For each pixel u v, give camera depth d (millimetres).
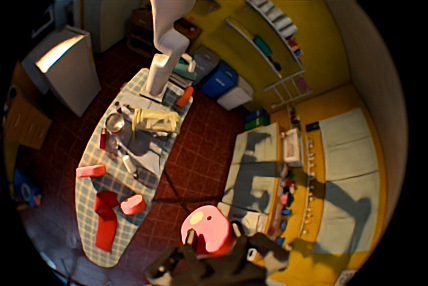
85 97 743
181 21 922
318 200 834
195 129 1670
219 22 1027
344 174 539
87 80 644
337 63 683
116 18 649
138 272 612
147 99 508
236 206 1428
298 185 1194
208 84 1717
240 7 755
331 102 1079
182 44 271
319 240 414
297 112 1685
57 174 490
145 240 897
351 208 301
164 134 524
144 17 757
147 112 370
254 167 1394
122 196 353
